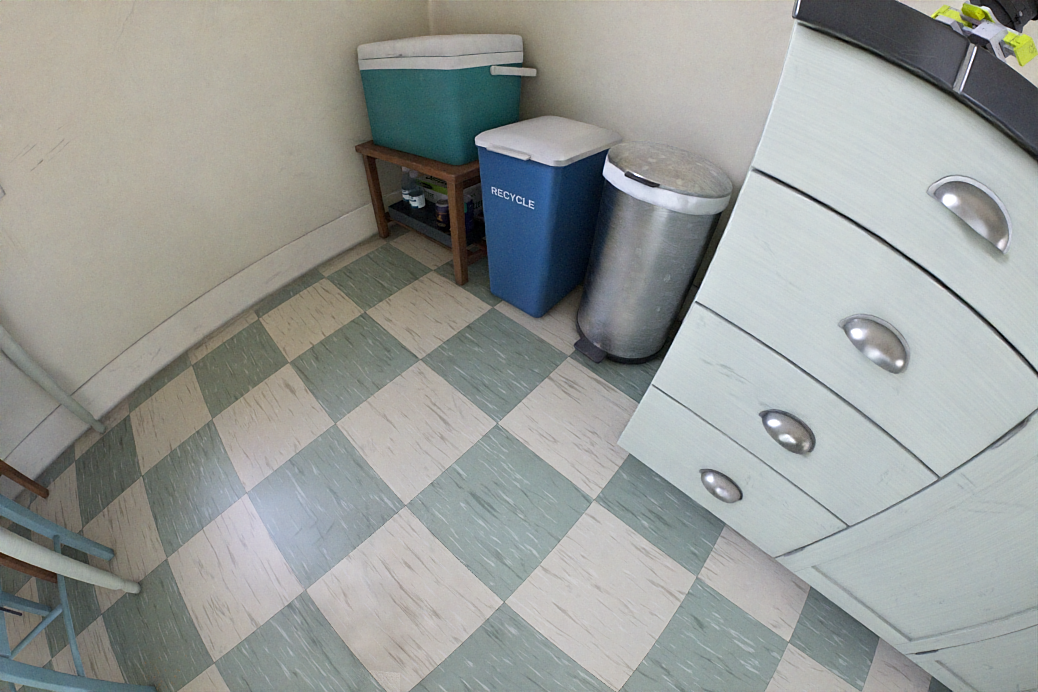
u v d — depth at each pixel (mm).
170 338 1011
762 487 511
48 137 416
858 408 322
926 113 131
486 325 1138
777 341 376
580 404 952
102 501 698
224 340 1115
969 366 187
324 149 1114
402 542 725
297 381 1001
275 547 696
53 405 717
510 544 725
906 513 302
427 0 971
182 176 796
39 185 456
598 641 586
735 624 571
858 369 303
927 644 294
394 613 626
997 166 98
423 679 542
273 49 762
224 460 827
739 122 666
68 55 340
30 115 343
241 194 983
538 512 771
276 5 670
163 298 940
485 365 1037
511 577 680
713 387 493
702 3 526
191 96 677
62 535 460
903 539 320
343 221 1344
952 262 171
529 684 537
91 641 441
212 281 1063
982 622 189
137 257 804
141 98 570
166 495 744
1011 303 129
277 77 831
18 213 434
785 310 348
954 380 206
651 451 688
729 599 609
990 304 149
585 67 845
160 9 451
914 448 271
